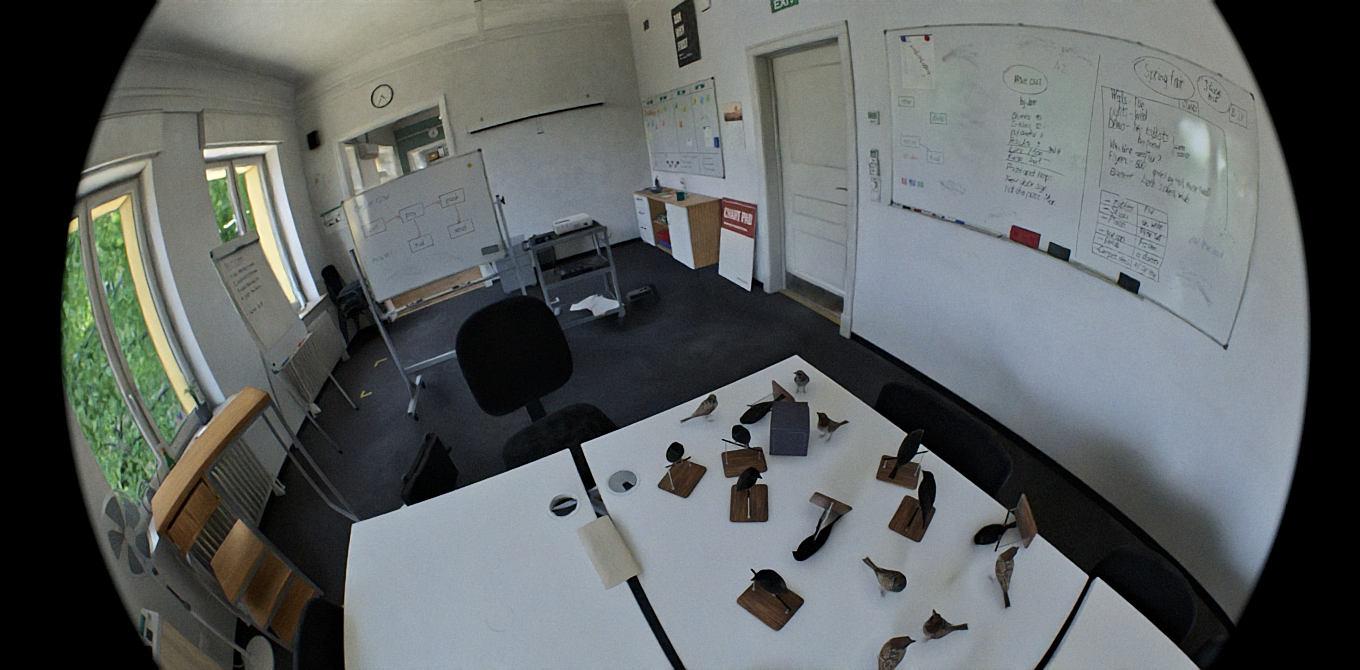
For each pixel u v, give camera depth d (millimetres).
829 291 2970
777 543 754
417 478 1452
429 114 7289
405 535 796
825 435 1012
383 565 699
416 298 5000
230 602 483
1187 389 555
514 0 3102
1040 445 1393
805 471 917
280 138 2227
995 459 726
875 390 2164
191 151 863
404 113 3387
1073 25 583
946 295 1817
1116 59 482
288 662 630
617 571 724
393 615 576
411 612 595
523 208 4631
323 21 1533
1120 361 912
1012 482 1363
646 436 1107
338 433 2312
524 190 4538
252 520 1183
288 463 1954
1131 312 828
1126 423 890
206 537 685
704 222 3744
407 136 7253
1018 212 1250
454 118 3731
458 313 4138
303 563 1219
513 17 3413
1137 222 700
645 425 1149
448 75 3441
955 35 1119
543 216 4795
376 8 1902
